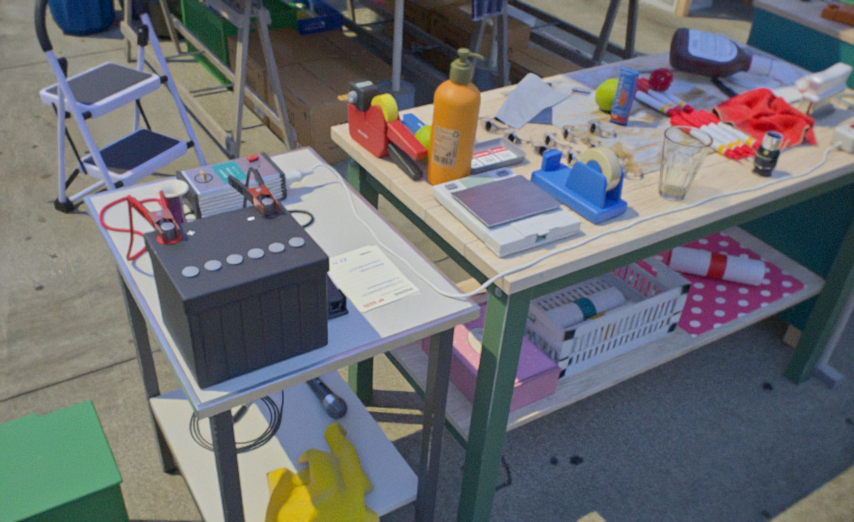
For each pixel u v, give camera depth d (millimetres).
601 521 1735
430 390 1278
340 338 1096
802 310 2153
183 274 943
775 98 1643
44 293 2336
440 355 1216
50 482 1349
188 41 3843
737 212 1377
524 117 1605
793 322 2191
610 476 1835
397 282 1202
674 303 1760
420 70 3344
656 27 4364
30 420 1461
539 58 3504
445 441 1907
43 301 2306
